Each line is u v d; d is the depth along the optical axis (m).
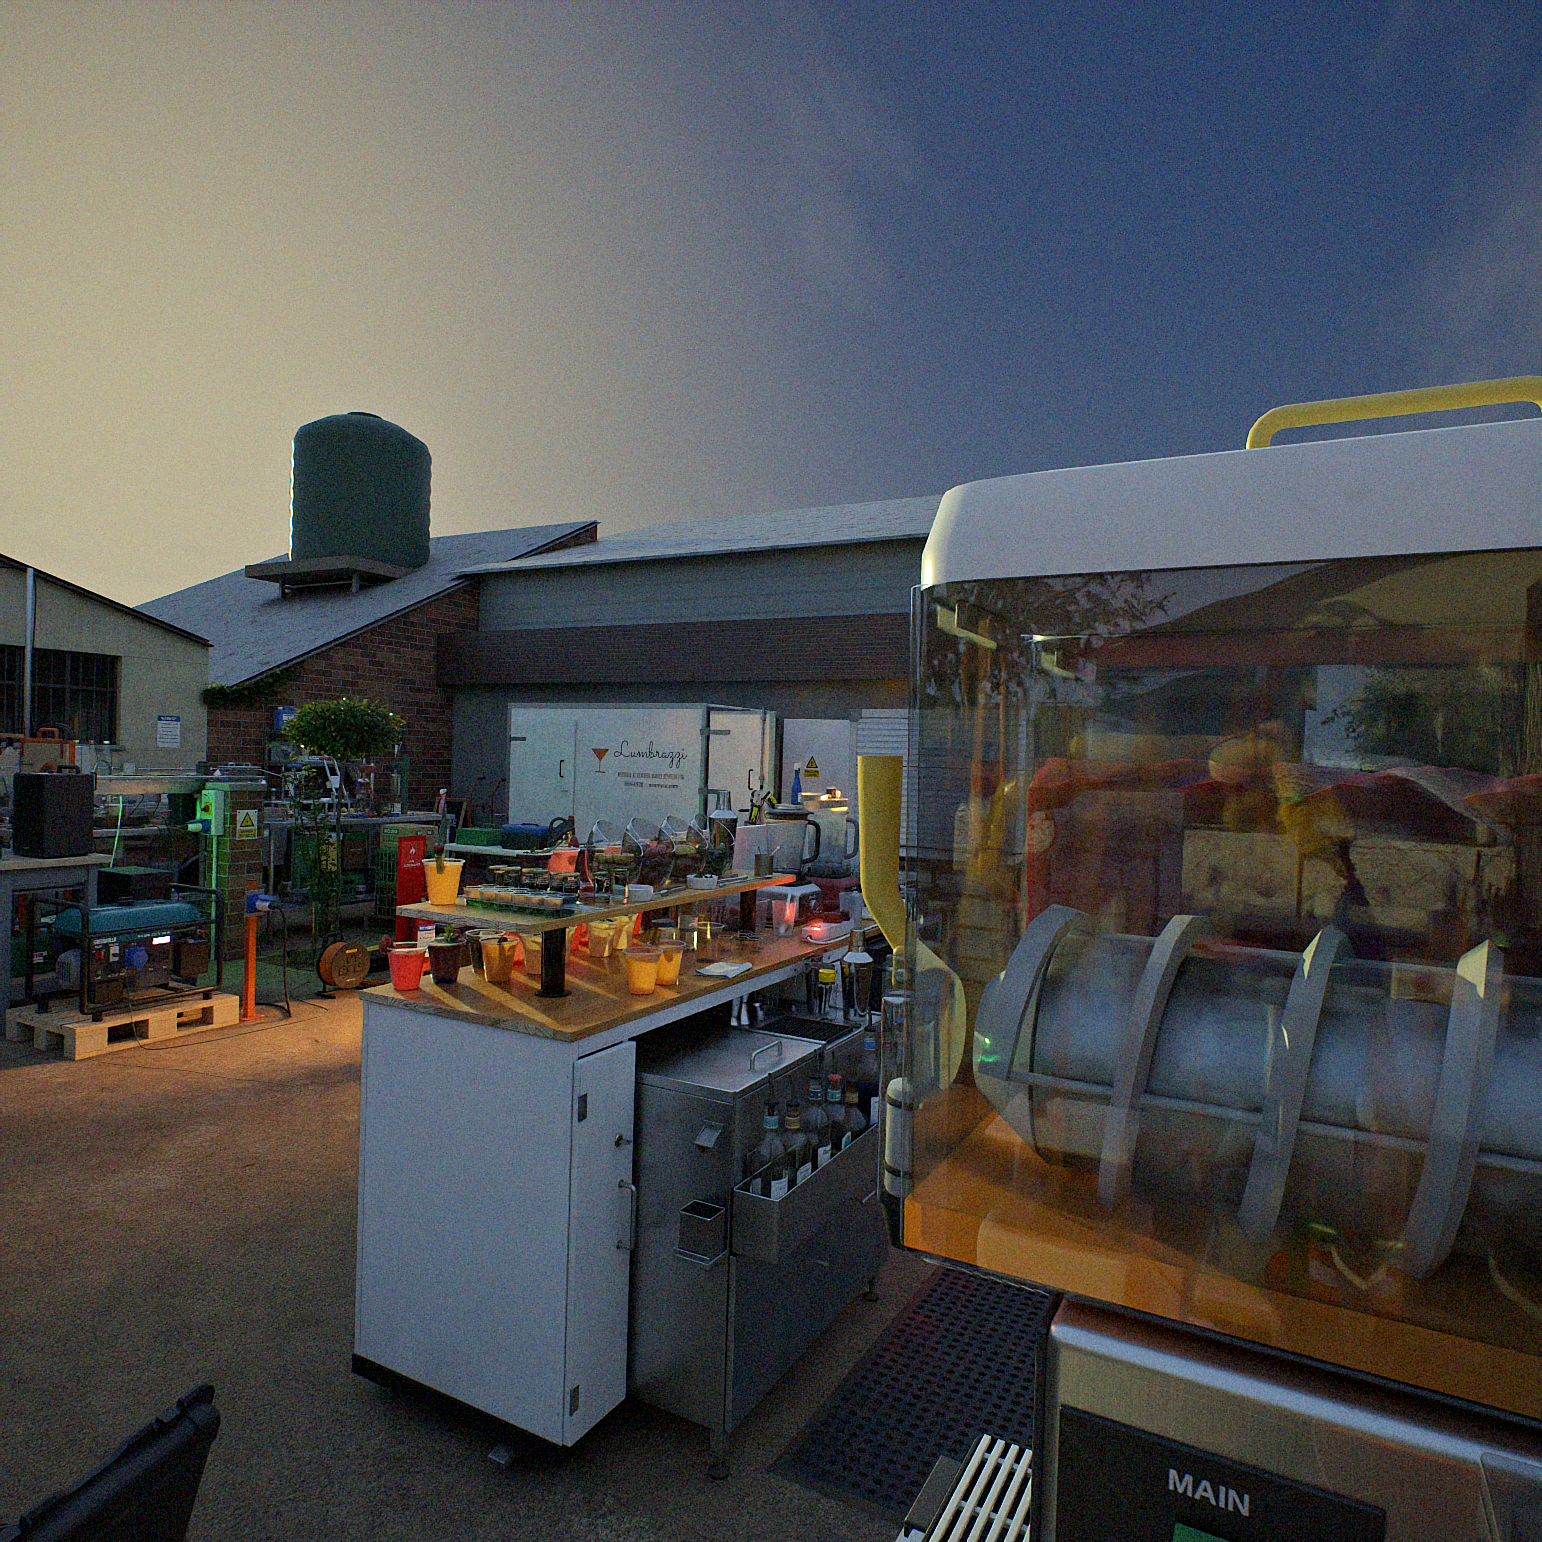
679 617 11.464
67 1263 2.867
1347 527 0.364
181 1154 3.646
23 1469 2.057
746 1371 2.121
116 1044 4.859
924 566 0.456
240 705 10.068
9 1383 2.328
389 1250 2.251
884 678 9.547
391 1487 2.038
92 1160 3.571
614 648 11.054
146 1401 2.280
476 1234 2.126
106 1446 2.131
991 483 0.433
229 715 10.032
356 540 13.517
